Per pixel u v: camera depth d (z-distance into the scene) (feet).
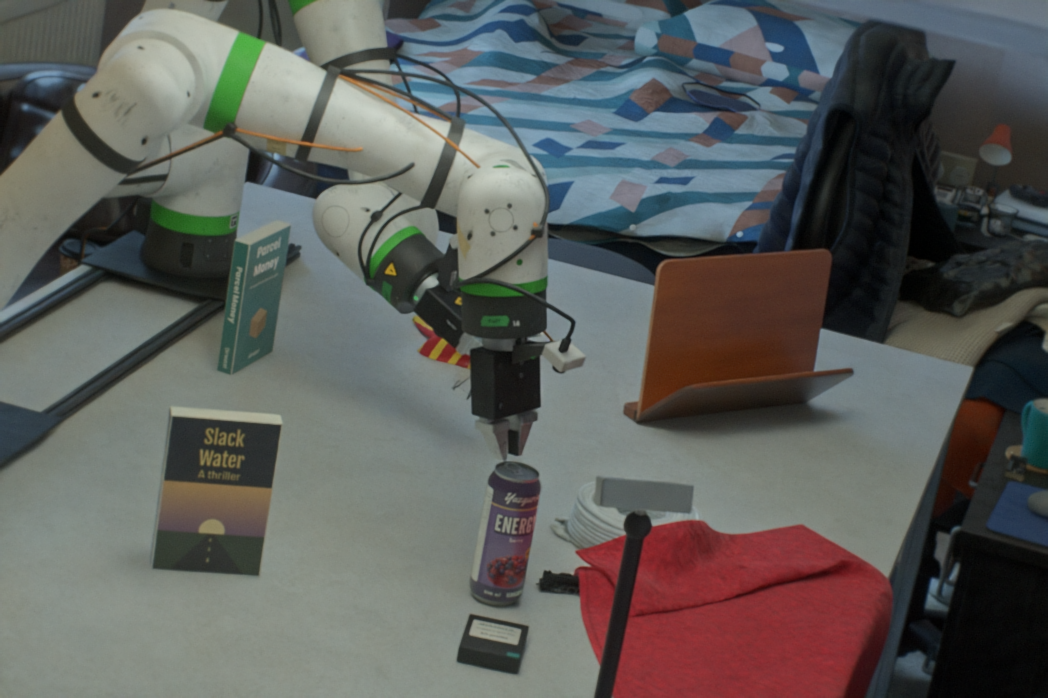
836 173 15.353
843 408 12.944
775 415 12.680
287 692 9.161
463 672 9.539
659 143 19.801
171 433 9.703
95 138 9.371
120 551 9.995
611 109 20.526
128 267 12.818
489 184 9.597
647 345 12.135
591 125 19.960
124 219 17.817
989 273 15.690
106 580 9.742
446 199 10.048
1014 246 16.094
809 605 10.605
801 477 11.963
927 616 16.626
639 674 9.746
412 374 12.347
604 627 10.076
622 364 12.991
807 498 11.732
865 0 3.685
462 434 11.739
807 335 12.752
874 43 15.336
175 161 12.482
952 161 24.179
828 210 15.302
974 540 12.811
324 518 10.613
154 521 10.304
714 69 22.197
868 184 15.103
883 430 12.745
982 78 23.995
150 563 9.922
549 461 11.615
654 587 10.365
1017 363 14.827
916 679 16.764
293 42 23.379
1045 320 15.422
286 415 11.589
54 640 9.225
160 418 11.305
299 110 9.924
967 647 13.051
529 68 21.100
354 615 9.825
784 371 12.728
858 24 22.698
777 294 12.542
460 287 9.799
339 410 11.754
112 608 9.535
